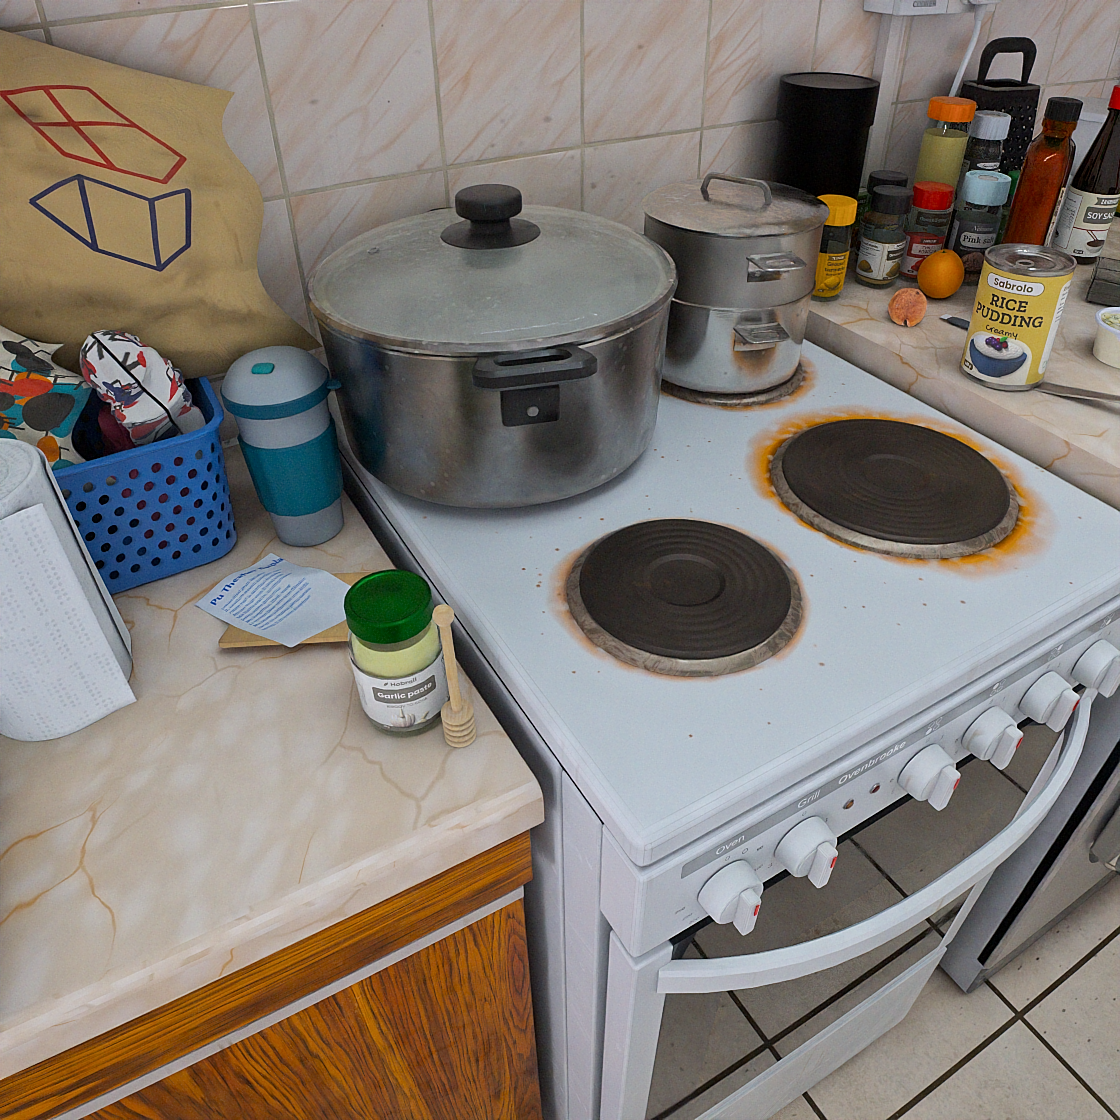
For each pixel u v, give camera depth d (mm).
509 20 741
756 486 685
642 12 797
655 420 702
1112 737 856
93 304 602
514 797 508
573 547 628
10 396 543
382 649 501
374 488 707
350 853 477
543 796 517
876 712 501
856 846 608
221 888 460
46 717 531
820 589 586
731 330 741
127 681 581
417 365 564
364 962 538
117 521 615
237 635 605
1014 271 694
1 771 523
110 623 562
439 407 582
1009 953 1172
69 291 585
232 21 638
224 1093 576
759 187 762
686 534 620
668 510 662
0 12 561
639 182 901
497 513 663
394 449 625
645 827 442
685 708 505
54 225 563
